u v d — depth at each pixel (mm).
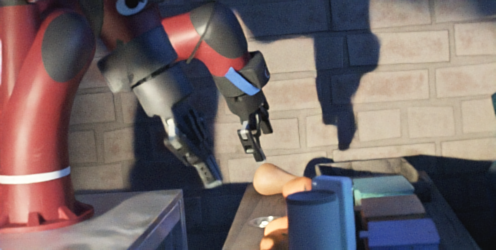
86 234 1455
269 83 2036
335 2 2002
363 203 1387
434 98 1998
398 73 2000
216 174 1211
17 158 1533
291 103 2034
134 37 1165
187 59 1690
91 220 1562
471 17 1971
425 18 1982
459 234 1387
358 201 1516
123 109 2081
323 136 2031
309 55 2020
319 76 2024
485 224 2004
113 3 1156
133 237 1407
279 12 2021
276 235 1310
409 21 1987
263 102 1797
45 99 1525
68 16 1588
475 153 1994
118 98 2082
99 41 2074
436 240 1125
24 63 1544
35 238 1456
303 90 2028
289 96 2033
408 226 1213
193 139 1224
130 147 2086
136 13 1162
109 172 2098
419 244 1121
